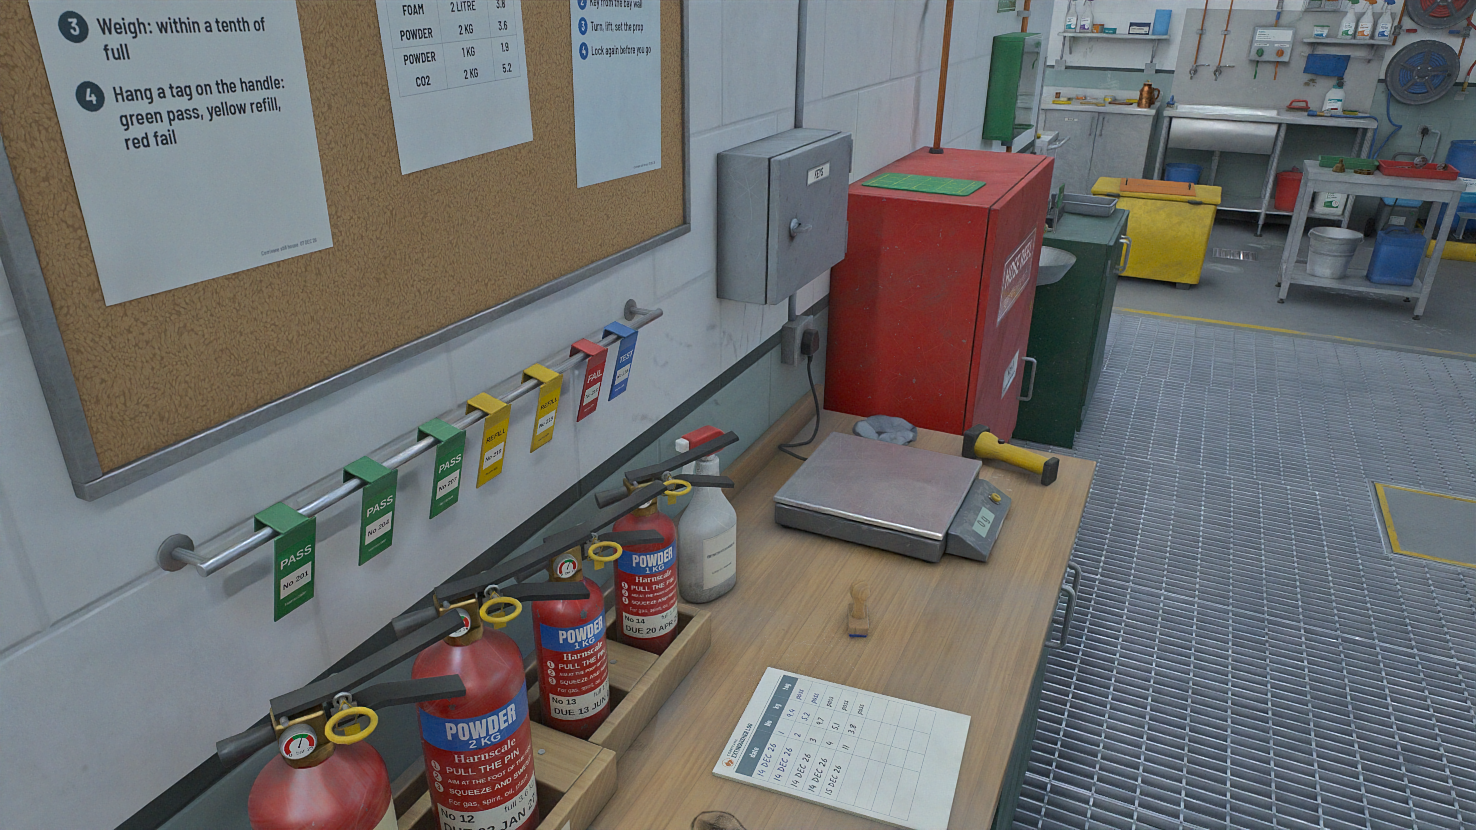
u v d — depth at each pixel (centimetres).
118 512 74.3
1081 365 395.1
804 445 204.3
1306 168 584.4
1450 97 725.8
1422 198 551.0
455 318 103.4
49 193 64.4
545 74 109.4
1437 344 535.6
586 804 110.1
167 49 69.7
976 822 113.1
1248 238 755.6
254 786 79.8
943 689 134.3
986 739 125.5
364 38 85.5
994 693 133.6
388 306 94.2
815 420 216.0
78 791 75.7
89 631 74.0
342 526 95.8
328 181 84.9
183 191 72.8
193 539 80.8
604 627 116.7
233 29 74.0
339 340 89.5
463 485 111.9
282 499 88.4
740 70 156.4
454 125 97.7
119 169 68.2
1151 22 789.8
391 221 92.5
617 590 131.7
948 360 210.9
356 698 81.0
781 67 170.7
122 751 78.5
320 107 82.7
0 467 66.0
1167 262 621.8
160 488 77.2
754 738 124.4
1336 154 769.9
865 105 215.8
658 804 115.1
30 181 63.2
